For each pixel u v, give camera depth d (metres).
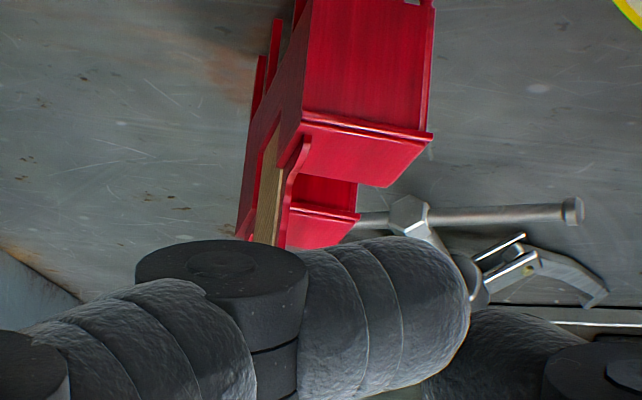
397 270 0.134
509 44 0.364
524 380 0.139
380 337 0.131
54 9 0.381
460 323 0.137
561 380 0.131
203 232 0.601
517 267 0.525
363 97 0.285
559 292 0.623
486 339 0.147
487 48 0.368
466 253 0.578
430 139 0.283
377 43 0.290
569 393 0.127
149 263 0.131
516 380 0.140
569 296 0.628
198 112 0.448
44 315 0.737
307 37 0.291
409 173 0.482
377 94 0.286
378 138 0.283
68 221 0.613
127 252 0.657
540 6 0.339
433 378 0.152
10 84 0.446
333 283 0.130
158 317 0.115
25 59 0.422
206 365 0.114
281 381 0.126
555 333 0.145
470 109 0.414
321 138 0.287
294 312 0.125
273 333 0.123
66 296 0.767
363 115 0.284
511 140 0.436
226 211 0.562
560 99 0.397
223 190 0.533
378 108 0.285
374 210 0.533
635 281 0.587
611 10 0.336
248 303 0.120
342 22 0.290
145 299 0.117
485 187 0.487
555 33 0.354
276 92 0.332
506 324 0.149
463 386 0.146
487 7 0.344
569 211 0.440
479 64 0.380
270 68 0.361
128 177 0.532
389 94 0.287
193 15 0.372
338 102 0.284
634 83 0.379
